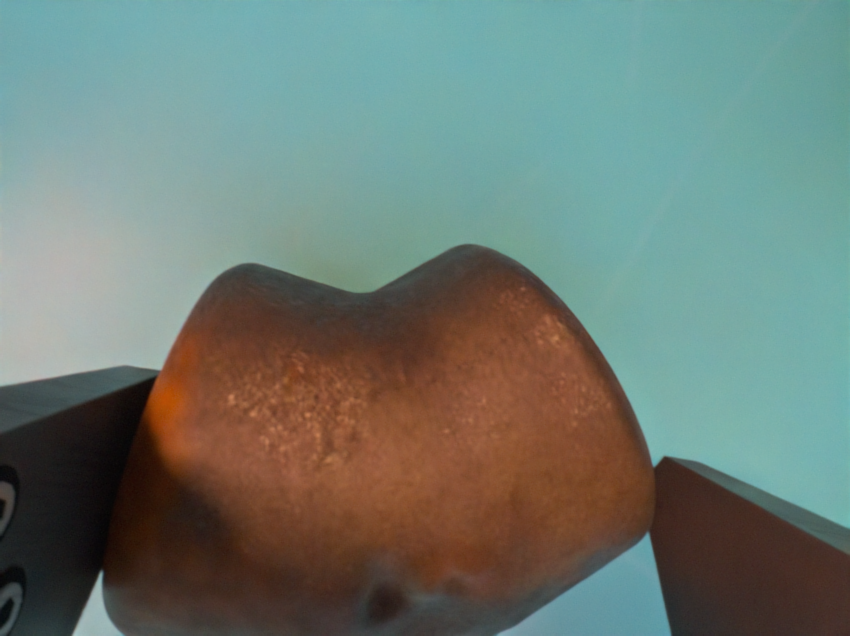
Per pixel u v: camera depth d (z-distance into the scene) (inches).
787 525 2.86
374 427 3.17
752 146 6.54
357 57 5.74
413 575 3.18
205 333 3.18
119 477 3.23
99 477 2.95
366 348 3.41
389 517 3.09
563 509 3.33
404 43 5.84
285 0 5.64
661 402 6.10
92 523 2.97
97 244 5.17
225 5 5.53
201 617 3.11
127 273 5.20
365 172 5.67
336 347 3.38
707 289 6.30
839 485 6.45
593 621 5.79
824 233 6.64
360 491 3.07
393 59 5.81
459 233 5.81
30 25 5.19
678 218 6.29
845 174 6.76
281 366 3.20
